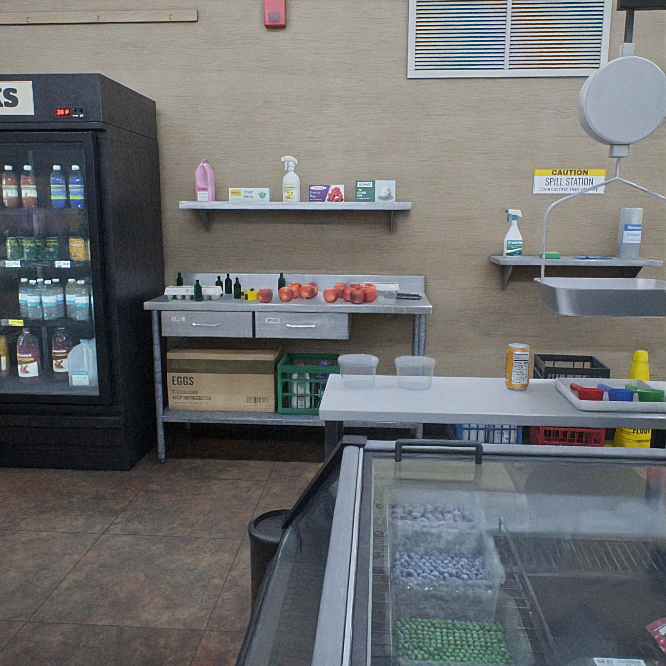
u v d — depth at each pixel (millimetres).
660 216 3705
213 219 3889
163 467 3501
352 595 821
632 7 1584
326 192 3652
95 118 3033
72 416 3337
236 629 2139
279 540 1517
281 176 3815
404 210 3800
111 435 3367
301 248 3883
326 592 822
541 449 1330
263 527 1603
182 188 3869
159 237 3853
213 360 3555
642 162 3659
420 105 3689
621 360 3867
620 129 1617
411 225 3813
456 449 1339
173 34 3715
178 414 3546
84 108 3022
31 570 2486
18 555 2595
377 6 3611
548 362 3900
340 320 3327
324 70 3692
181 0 3679
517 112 3659
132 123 3403
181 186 3867
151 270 3727
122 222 3293
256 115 3763
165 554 2608
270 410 3587
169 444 3851
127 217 3357
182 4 3683
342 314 3321
